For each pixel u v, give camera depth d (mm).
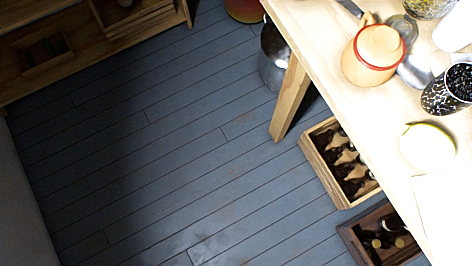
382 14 661
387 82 624
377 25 549
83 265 1371
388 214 1413
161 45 1631
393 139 595
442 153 518
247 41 1635
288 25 655
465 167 580
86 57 1504
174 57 1614
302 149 1487
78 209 1430
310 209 1427
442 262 529
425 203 555
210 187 1453
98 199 1440
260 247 1388
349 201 1357
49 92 1569
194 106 1549
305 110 1542
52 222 1416
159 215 1423
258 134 1513
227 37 1641
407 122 603
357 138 603
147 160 1484
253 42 1633
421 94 592
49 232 1405
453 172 578
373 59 530
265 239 1396
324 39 647
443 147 518
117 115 1539
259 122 1528
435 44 644
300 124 1525
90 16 1559
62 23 1550
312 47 643
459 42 600
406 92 618
